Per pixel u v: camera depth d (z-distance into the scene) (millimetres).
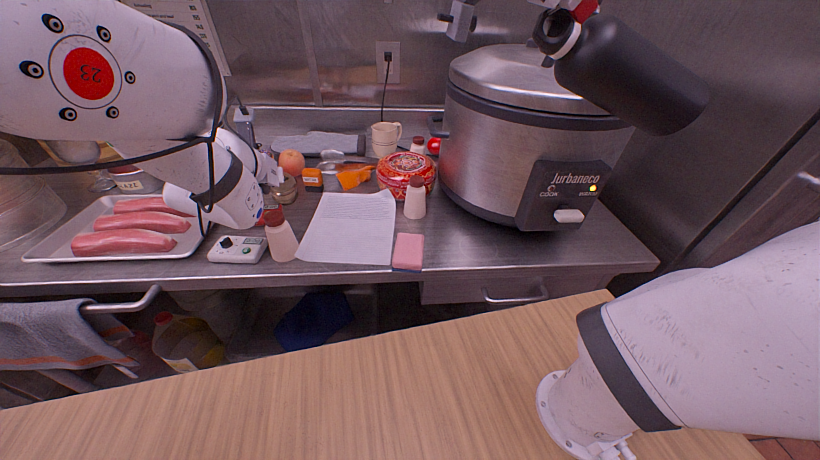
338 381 467
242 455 390
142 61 179
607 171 567
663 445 419
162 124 212
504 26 976
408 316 1286
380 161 817
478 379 479
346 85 1057
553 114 525
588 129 533
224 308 1277
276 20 914
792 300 136
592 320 242
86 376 1061
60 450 386
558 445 412
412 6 920
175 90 209
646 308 202
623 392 217
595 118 522
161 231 667
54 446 389
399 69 1031
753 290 149
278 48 964
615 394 221
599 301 612
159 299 1298
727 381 163
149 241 613
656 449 415
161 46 192
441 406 446
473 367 494
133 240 607
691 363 177
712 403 174
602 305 255
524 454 404
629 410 217
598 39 347
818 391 133
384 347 514
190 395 443
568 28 347
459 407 446
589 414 361
